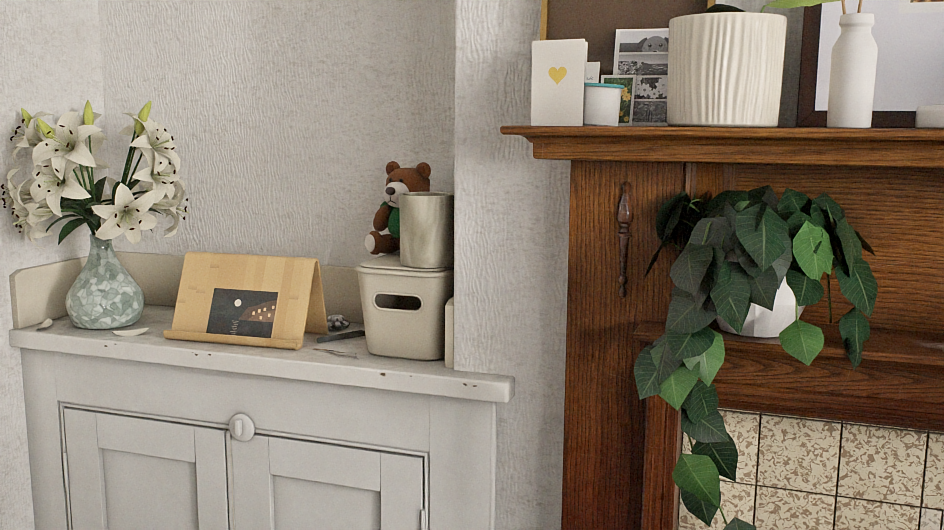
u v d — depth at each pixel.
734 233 1.025
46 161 1.463
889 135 0.943
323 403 1.425
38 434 1.638
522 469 1.350
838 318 1.155
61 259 1.701
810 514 1.208
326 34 1.600
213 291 1.542
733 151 1.028
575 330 1.208
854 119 0.989
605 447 1.221
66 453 1.621
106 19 1.750
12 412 1.612
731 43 0.992
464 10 1.266
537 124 1.121
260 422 1.471
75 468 1.621
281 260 1.523
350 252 1.654
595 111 1.081
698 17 1.002
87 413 1.591
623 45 1.170
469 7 1.263
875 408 1.068
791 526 1.219
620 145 1.070
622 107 1.158
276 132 1.665
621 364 1.195
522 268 1.299
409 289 1.379
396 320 1.400
